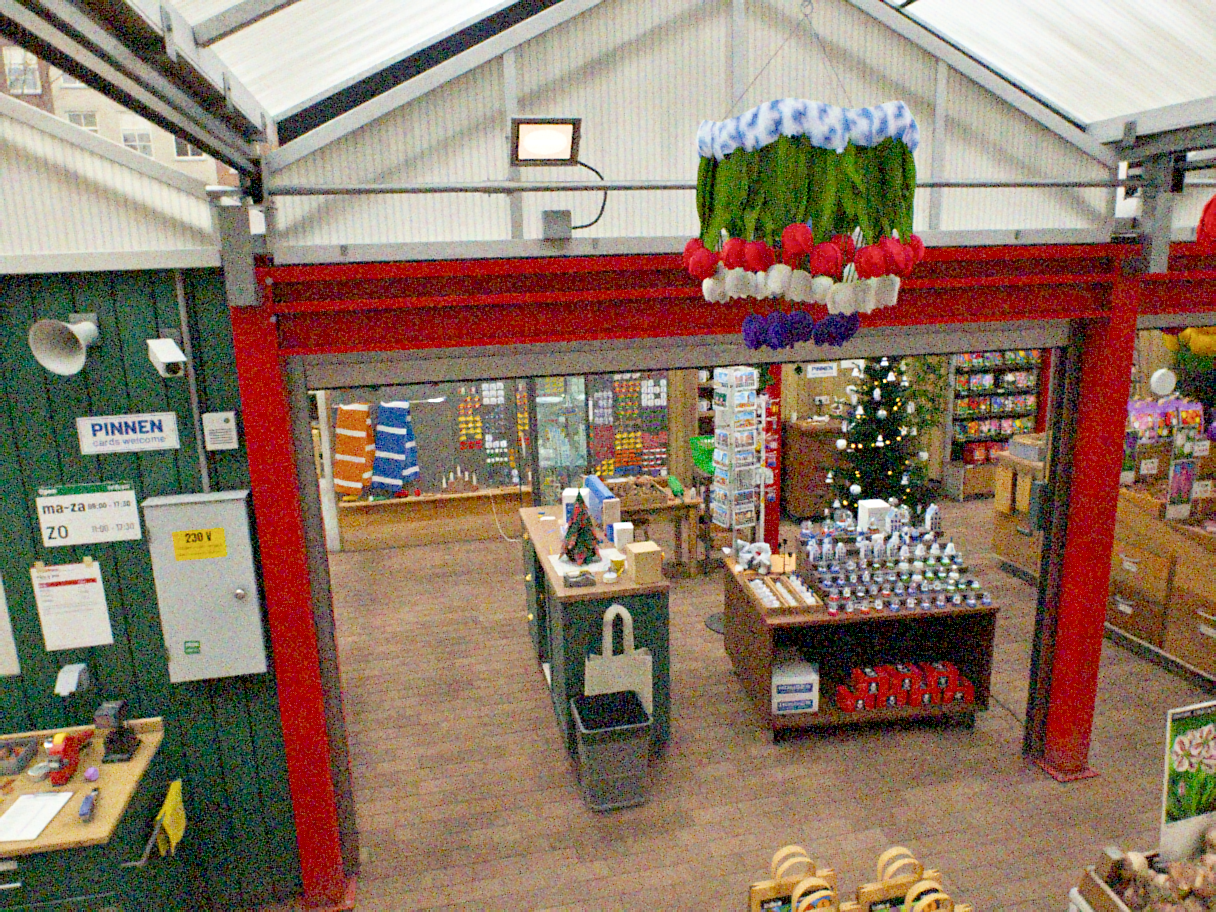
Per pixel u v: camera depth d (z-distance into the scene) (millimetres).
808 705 4147
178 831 2669
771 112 1624
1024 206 3193
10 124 2444
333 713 3144
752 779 3859
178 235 2602
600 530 4669
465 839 3508
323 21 2109
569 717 3904
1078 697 3700
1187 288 3440
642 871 3293
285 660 2910
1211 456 5179
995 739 4107
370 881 3280
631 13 2749
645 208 2891
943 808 3602
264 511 2791
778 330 1792
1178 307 3449
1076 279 3266
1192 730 2257
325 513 8448
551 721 4416
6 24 959
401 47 2721
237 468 2818
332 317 2759
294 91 2582
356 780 3943
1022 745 3962
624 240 2881
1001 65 3193
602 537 4547
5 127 2443
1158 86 2883
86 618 2812
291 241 2675
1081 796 3643
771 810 3633
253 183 2507
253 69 2189
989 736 4135
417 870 3331
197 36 1725
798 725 4059
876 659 4491
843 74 2940
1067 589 3680
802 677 4135
